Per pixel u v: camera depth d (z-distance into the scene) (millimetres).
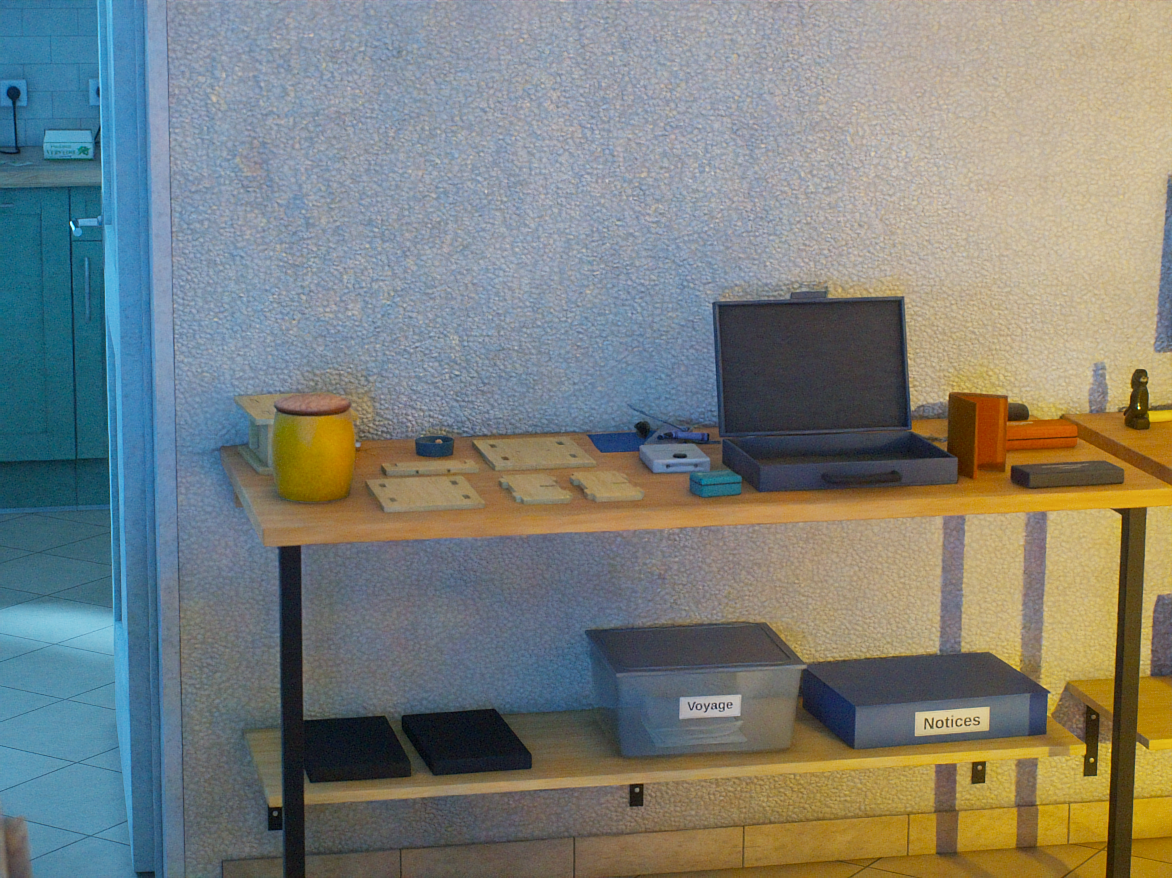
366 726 4818
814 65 4880
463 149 4776
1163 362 5125
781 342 4708
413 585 4901
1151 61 5011
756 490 4479
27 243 7583
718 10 4825
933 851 5199
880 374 4740
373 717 4867
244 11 4654
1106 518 5159
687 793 5084
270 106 4692
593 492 4415
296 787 4338
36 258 7596
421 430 4852
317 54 4693
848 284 4968
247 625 4851
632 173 4846
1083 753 4837
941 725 4830
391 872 4980
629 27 4797
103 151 5599
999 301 5034
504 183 4802
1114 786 4649
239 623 4847
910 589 5102
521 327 4855
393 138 4747
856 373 4731
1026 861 5164
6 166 7611
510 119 4783
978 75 4947
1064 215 5030
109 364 5681
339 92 4713
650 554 4983
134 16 4769
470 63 4751
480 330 4841
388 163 4753
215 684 4858
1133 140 5031
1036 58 4964
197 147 4679
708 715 4737
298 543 4225
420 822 4985
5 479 7747
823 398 4717
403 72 4729
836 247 4950
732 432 4680
